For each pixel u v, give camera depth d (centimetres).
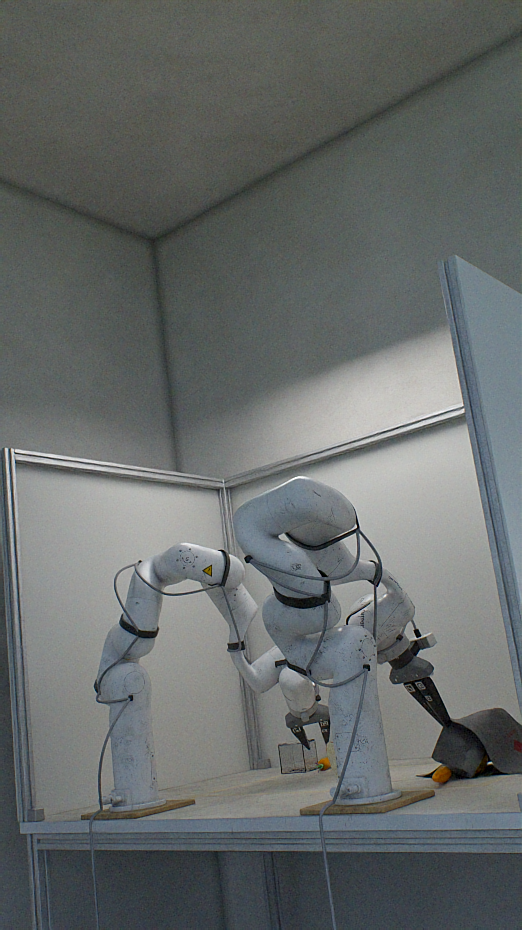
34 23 231.2
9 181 297.2
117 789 203.1
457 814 146.3
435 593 248.7
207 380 321.8
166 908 275.5
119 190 310.4
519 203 252.5
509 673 233.2
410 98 279.3
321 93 272.9
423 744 246.2
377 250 281.2
